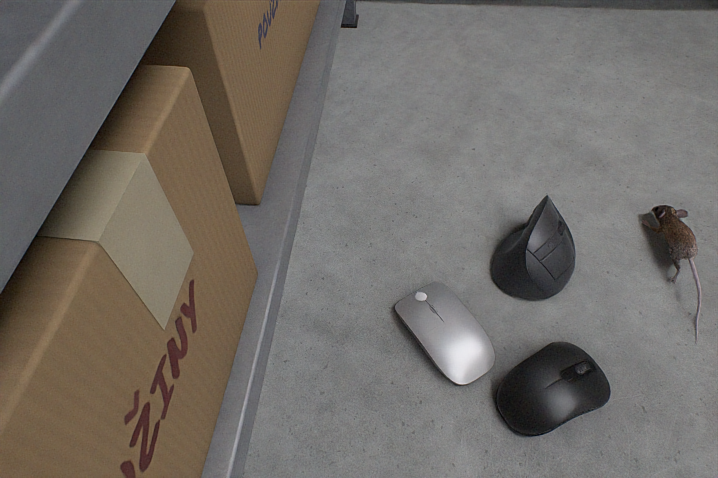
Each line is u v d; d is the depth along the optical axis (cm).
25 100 12.9
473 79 76.2
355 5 84.3
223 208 32.5
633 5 87.2
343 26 85.1
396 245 58.2
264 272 42.2
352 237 59.1
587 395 44.2
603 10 86.5
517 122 70.2
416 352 50.4
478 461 44.2
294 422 46.6
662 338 50.6
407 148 67.7
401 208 61.5
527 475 43.4
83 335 19.0
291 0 51.9
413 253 57.5
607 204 61.1
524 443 45.0
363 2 90.1
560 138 68.1
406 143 68.3
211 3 32.0
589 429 45.6
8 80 12.5
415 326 49.8
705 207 60.4
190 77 26.1
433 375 48.9
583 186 62.9
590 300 53.4
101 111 16.1
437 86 75.4
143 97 24.6
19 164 12.8
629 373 48.6
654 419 46.0
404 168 65.5
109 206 20.4
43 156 13.7
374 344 51.0
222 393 35.4
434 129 69.8
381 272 56.1
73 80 14.7
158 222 23.9
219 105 37.3
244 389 36.3
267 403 47.7
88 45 15.3
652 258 56.3
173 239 25.7
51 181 14.1
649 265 55.8
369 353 50.4
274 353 50.7
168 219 24.9
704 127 68.7
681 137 67.6
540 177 64.0
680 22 83.7
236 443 34.1
